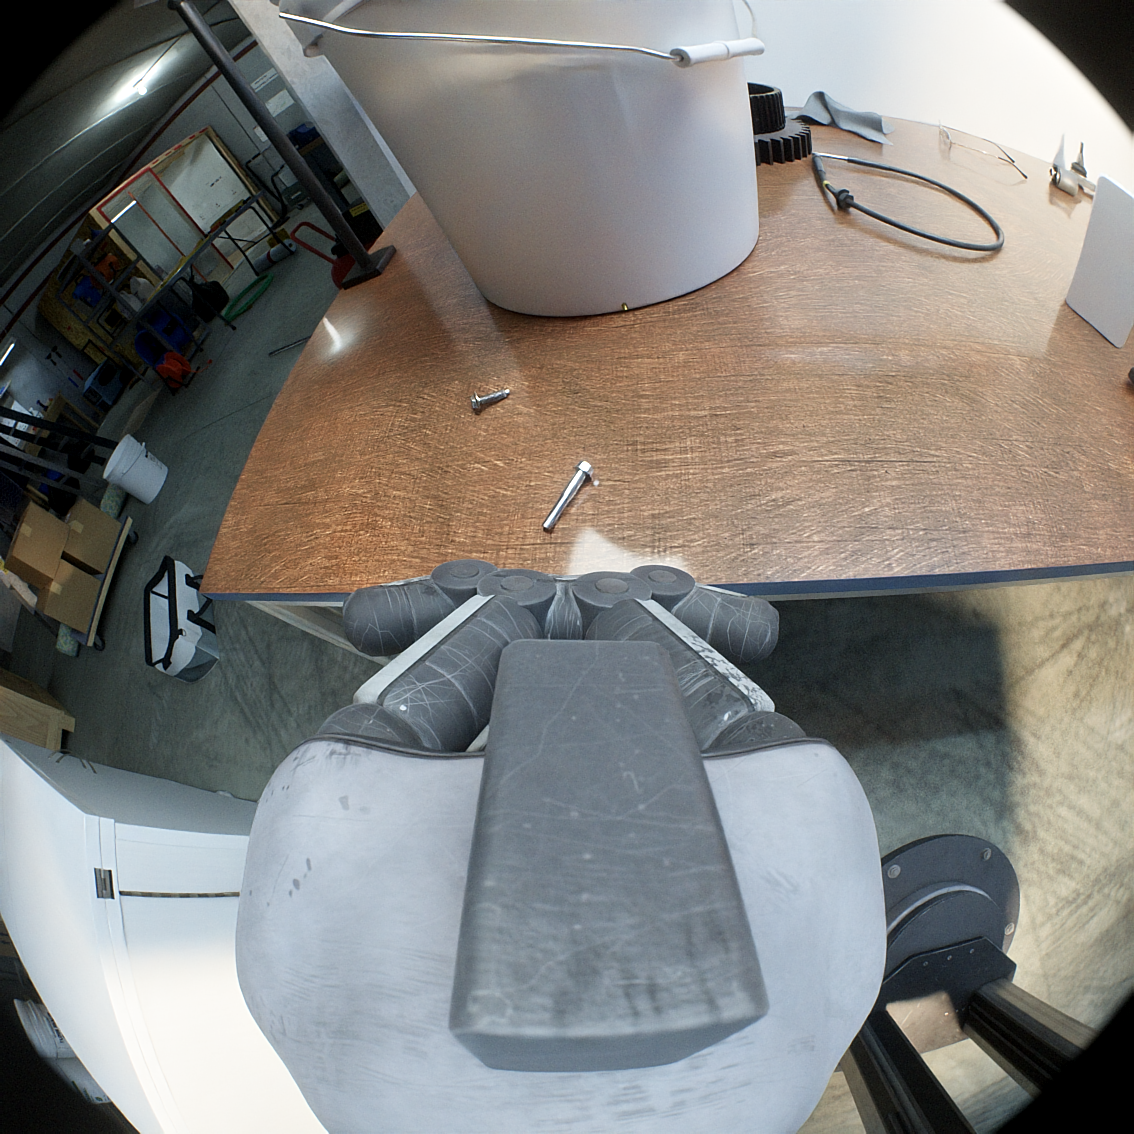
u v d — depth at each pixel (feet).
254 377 7.154
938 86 0.978
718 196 0.772
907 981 1.321
